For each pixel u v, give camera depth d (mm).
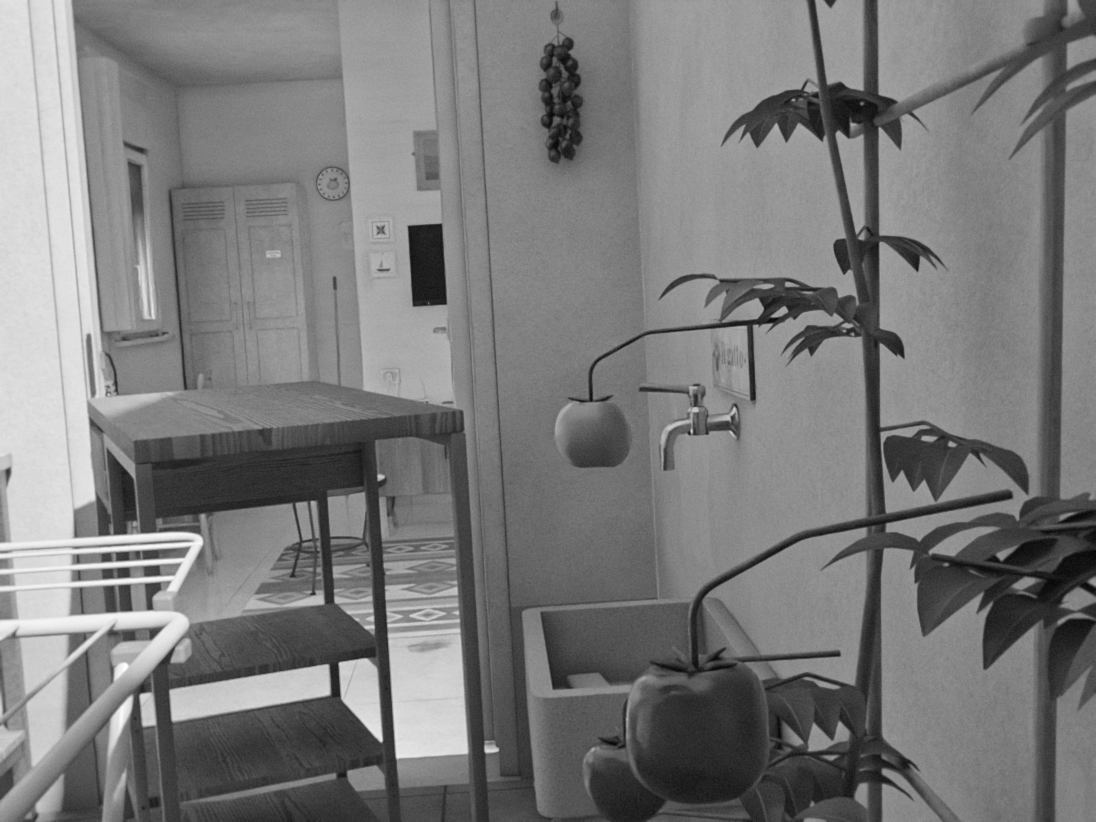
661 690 482
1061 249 688
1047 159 684
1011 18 895
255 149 10087
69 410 3081
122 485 2455
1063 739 880
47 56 3008
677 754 475
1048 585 495
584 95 3059
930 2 1051
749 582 1976
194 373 9695
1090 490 818
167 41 8285
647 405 3129
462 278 3290
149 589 1926
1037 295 880
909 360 1157
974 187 981
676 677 483
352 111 7222
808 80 984
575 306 3102
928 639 1151
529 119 3059
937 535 560
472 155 3069
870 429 900
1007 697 975
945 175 1040
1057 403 694
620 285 3102
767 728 490
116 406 2582
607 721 1774
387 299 7321
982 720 1030
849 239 924
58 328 3064
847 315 846
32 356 3060
